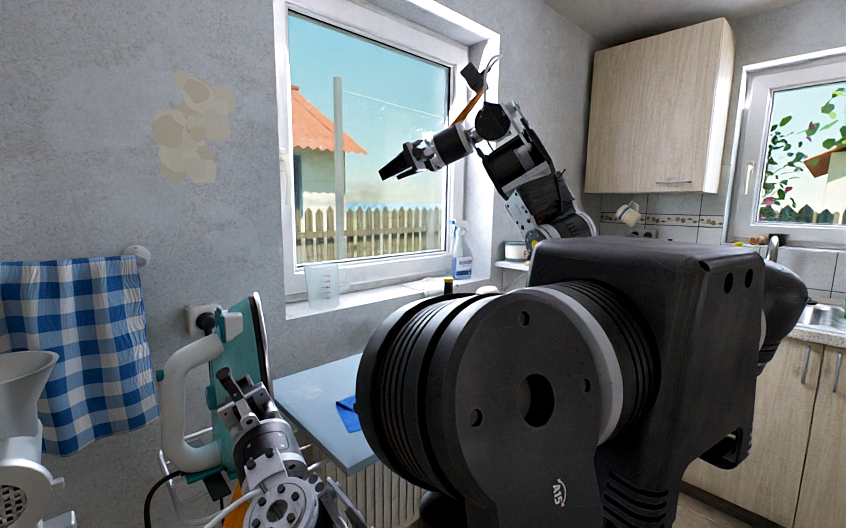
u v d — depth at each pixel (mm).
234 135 887
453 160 633
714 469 1545
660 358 209
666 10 1721
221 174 878
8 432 409
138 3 743
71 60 689
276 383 825
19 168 661
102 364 700
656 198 2100
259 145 927
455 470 142
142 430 830
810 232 1759
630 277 228
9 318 622
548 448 162
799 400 1342
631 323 214
